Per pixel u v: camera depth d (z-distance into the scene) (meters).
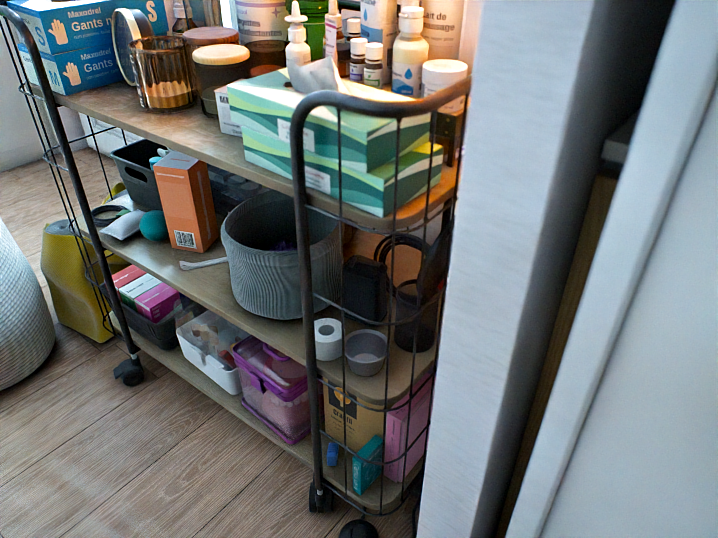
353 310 0.901
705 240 0.407
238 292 0.903
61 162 2.327
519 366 0.587
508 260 0.492
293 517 1.057
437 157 0.656
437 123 0.700
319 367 0.838
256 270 0.842
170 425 1.231
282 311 0.888
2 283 1.238
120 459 1.160
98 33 0.947
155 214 1.085
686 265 0.424
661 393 0.490
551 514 0.659
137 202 1.237
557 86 0.395
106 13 0.944
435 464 0.713
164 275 1.027
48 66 0.931
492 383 0.578
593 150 0.496
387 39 0.767
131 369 1.295
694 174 0.392
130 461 1.156
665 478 0.530
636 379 0.499
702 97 0.359
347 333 0.900
